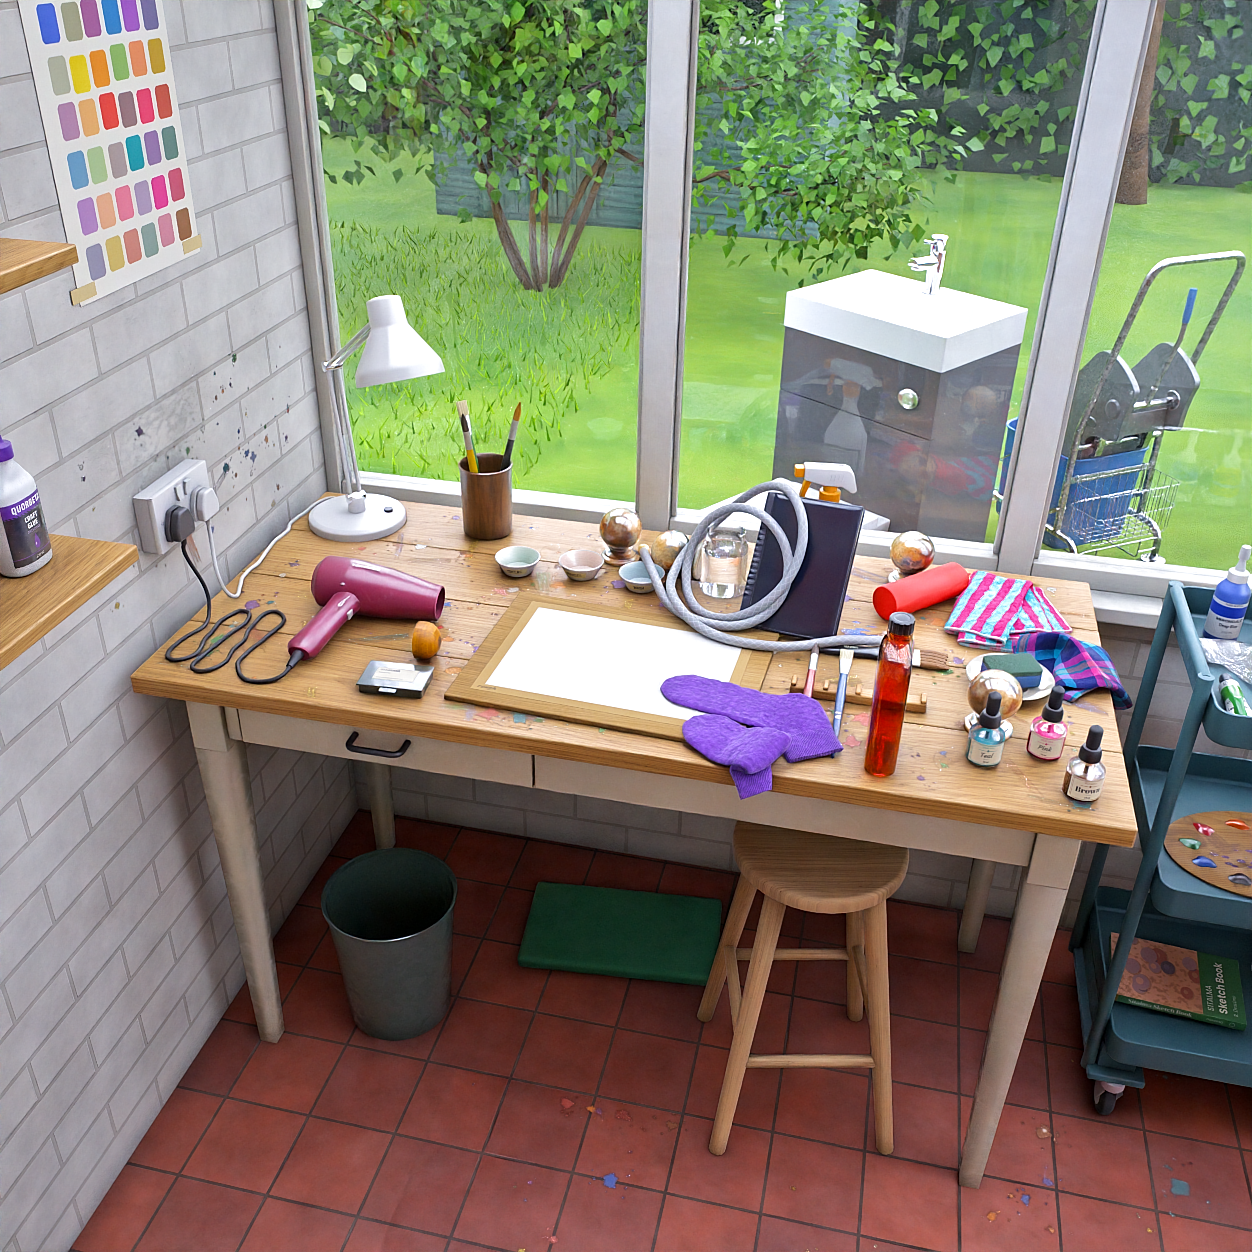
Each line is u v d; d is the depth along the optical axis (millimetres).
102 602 1727
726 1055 2195
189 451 1894
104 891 1825
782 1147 2036
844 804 1660
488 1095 2111
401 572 1898
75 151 1547
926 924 2486
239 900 2022
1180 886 1882
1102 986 2090
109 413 1686
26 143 1462
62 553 1438
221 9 1823
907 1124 2079
